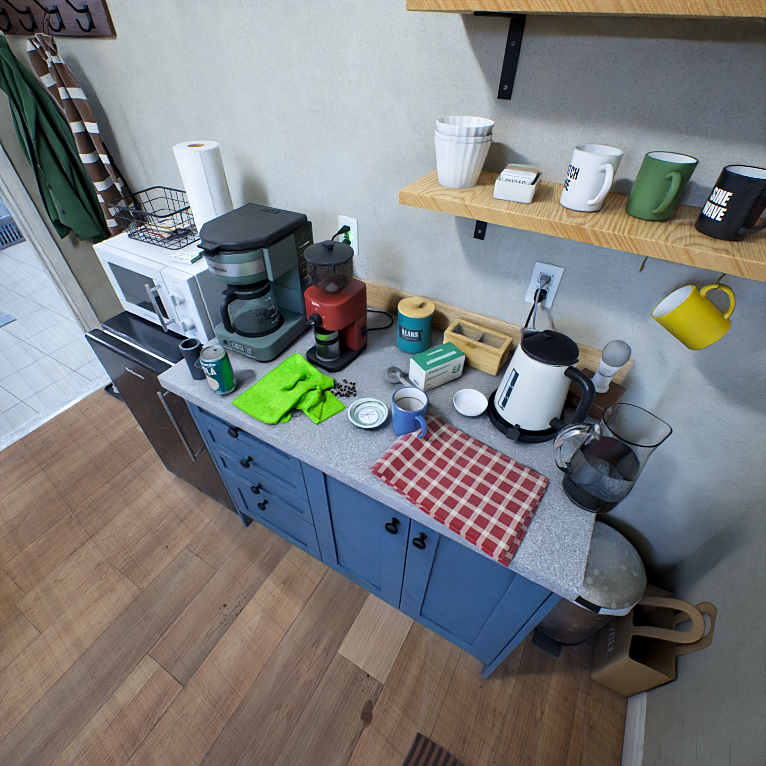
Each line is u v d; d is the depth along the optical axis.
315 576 1.557
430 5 0.599
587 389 0.764
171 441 1.538
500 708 1.259
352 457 0.874
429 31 0.810
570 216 0.707
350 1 0.847
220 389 0.990
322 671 1.328
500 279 1.058
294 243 1.029
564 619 1.260
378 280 1.268
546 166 0.850
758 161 0.682
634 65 0.689
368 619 1.446
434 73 0.850
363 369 1.092
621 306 0.943
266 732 1.209
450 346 1.048
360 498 0.985
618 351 0.876
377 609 1.472
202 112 1.221
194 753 1.170
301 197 1.226
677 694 1.065
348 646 1.383
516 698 1.279
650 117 0.720
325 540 1.282
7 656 1.340
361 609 1.471
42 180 1.648
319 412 0.961
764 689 0.796
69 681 1.293
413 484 0.816
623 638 1.188
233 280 0.963
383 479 0.825
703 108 0.678
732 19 0.557
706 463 1.071
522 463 0.867
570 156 0.818
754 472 1.018
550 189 0.820
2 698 1.255
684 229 0.672
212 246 0.898
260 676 1.315
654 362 0.982
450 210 0.776
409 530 0.952
